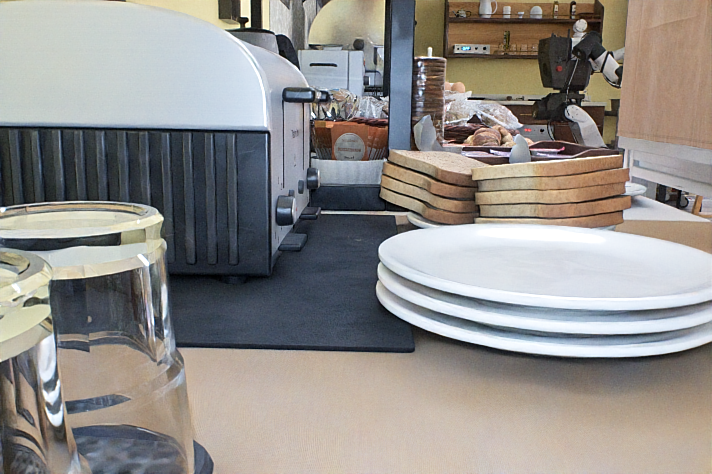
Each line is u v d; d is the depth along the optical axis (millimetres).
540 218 596
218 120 447
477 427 286
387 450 266
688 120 1015
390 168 710
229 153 451
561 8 6258
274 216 486
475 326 379
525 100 6412
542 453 266
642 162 1246
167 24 437
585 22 4131
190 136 450
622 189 621
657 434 283
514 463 258
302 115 653
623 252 455
